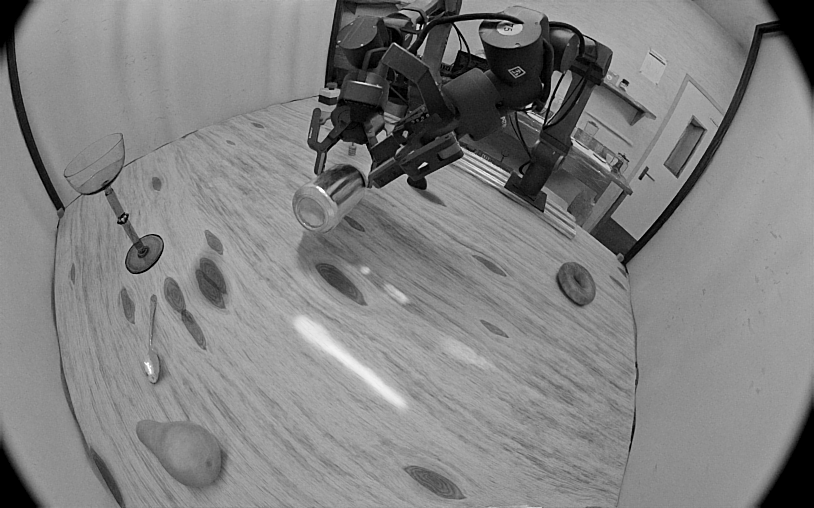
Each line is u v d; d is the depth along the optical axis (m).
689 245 0.309
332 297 0.322
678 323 0.270
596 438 0.232
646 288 0.425
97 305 0.185
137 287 0.235
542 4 1.302
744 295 0.121
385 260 0.386
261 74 0.619
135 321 0.206
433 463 0.206
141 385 0.162
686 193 0.354
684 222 0.357
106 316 0.185
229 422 0.184
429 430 0.232
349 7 2.235
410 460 0.205
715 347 0.151
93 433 0.081
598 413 0.262
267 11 0.467
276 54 0.617
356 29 0.251
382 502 0.167
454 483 0.191
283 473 0.167
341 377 0.256
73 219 0.236
